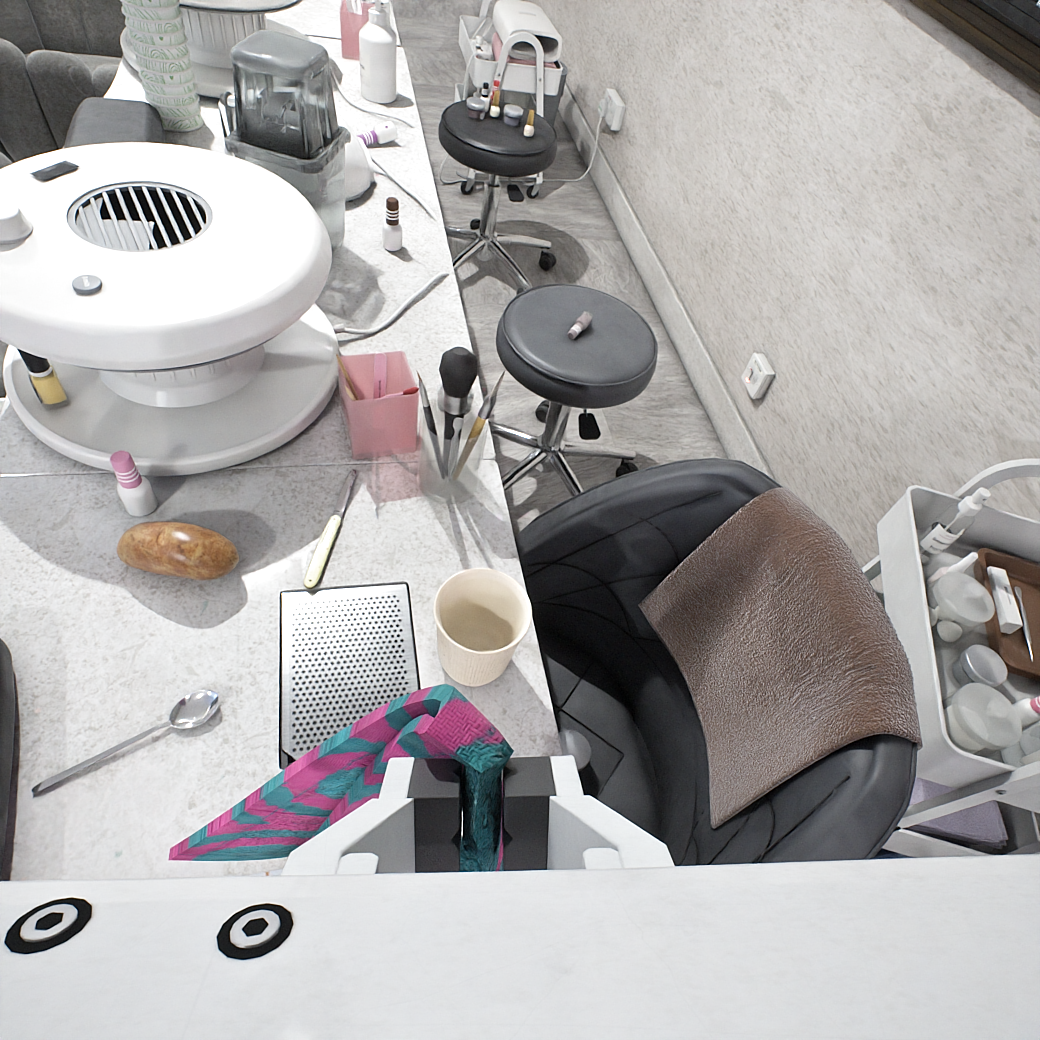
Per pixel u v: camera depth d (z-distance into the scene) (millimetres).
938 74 1221
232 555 607
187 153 722
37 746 522
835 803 563
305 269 644
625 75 2511
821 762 610
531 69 2303
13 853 479
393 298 925
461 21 2434
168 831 503
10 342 561
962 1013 70
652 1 2266
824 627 662
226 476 703
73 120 980
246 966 73
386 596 654
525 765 134
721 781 748
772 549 719
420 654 623
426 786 126
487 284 2285
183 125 1083
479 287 2268
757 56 1733
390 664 614
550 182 2788
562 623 1013
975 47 1125
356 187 1038
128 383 708
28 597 591
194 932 78
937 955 77
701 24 1981
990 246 1145
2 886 85
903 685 605
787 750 655
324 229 707
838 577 668
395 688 601
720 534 754
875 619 643
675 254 2234
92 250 593
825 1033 67
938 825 927
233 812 208
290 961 74
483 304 2216
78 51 1801
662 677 918
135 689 560
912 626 845
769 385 1783
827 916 83
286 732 562
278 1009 68
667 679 908
